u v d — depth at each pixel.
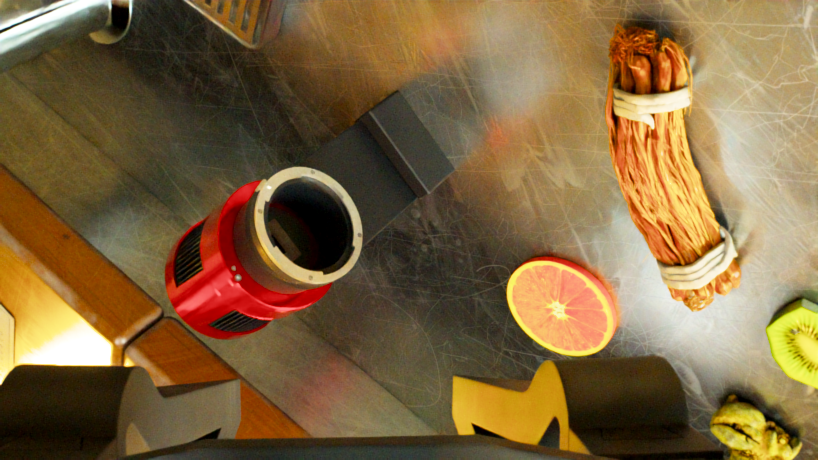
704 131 0.410
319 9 0.515
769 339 0.440
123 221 0.722
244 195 0.457
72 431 0.116
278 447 0.079
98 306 0.534
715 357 0.482
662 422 0.122
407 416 0.691
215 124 0.640
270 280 0.436
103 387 0.119
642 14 0.397
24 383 0.119
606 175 0.459
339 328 0.692
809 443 0.474
